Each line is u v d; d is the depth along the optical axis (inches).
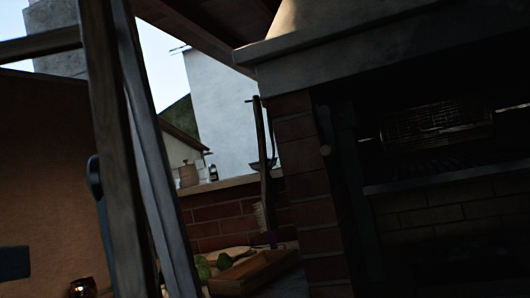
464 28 36.25
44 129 69.14
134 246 18.66
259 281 48.36
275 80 42.35
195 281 27.56
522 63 57.50
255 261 56.77
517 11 34.83
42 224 64.77
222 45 164.06
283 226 71.05
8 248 32.54
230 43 167.99
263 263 57.92
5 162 61.15
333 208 41.36
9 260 32.38
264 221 45.55
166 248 26.59
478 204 60.14
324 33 38.37
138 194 19.95
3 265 31.82
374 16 36.79
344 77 40.16
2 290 56.56
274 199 51.12
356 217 51.66
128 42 24.63
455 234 61.39
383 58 38.67
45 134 69.11
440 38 36.94
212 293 49.16
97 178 32.54
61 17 87.58
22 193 62.67
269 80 42.57
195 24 140.25
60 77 75.04
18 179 62.55
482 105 50.64
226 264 58.97
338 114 46.24
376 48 38.84
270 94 42.60
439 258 53.26
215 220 75.45
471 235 60.67
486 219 59.90
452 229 61.50
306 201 42.35
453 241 57.53
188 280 26.97
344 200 47.62
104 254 75.70
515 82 57.91
